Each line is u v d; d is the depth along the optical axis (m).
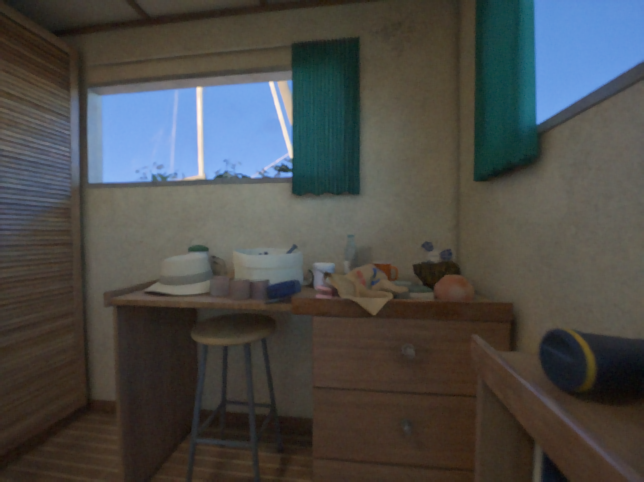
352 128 1.240
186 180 1.380
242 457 1.186
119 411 0.937
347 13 1.267
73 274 1.391
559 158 0.610
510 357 0.386
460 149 1.208
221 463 1.153
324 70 1.246
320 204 1.308
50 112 1.276
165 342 1.166
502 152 0.758
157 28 1.380
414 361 0.799
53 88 1.294
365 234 1.288
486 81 0.853
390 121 1.259
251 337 0.962
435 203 1.247
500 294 0.869
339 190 1.243
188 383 1.325
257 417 1.372
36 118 1.226
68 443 1.247
